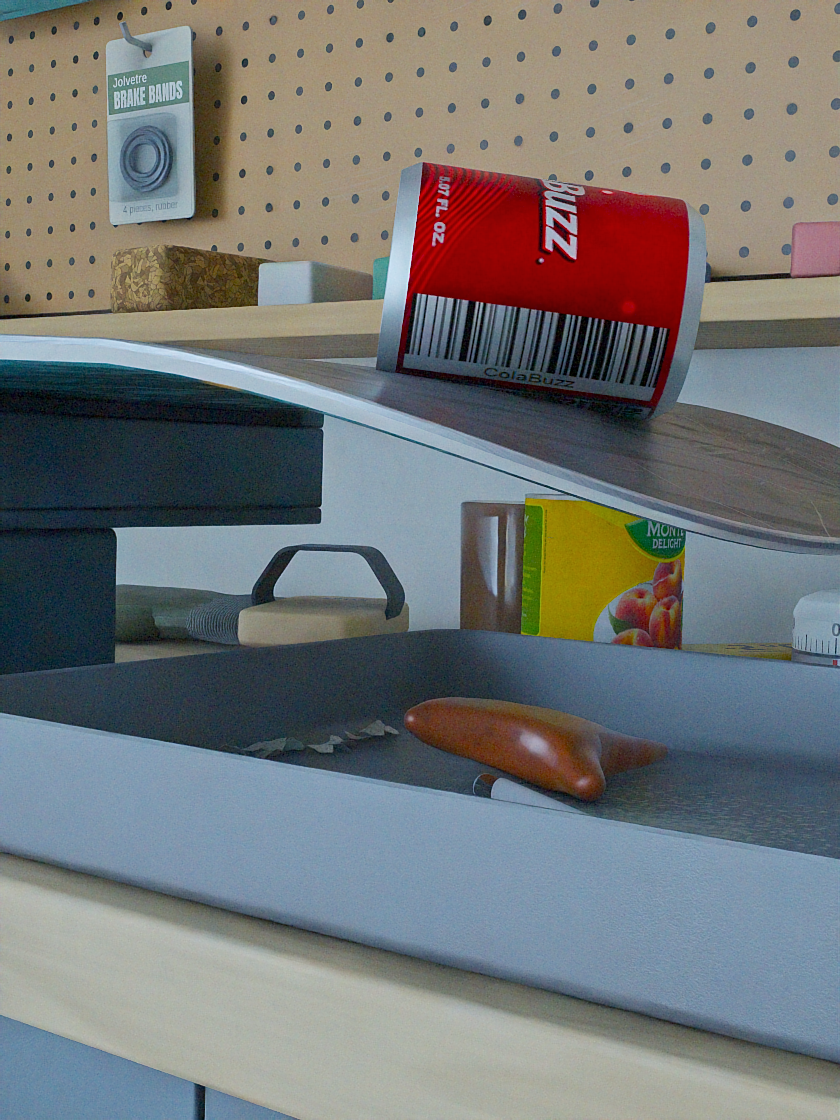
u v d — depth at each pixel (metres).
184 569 1.186
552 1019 0.325
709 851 0.308
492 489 1.020
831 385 0.884
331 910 0.370
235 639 0.952
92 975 0.402
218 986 0.376
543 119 0.961
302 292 0.956
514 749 0.531
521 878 0.336
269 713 0.609
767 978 0.304
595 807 0.516
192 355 0.394
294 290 0.959
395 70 1.026
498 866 0.339
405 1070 0.343
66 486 0.637
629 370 0.459
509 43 0.974
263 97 1.094
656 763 0.598
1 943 0.423
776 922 0.301
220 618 0.954
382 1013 0.346
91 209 1.199
